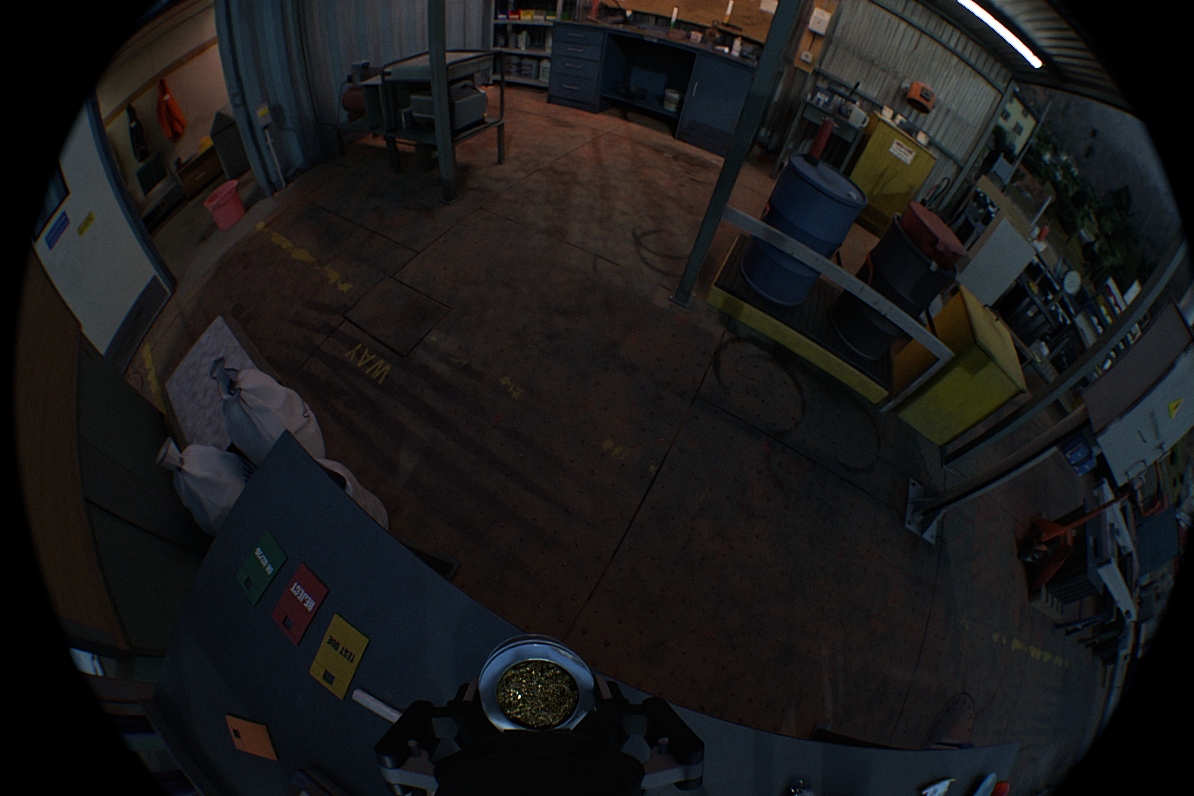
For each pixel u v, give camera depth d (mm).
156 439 772
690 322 1679
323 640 266
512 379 1408
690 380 1517
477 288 1616
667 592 1094
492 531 1120
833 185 1189
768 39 715
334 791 155
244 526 301
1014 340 1979
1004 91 1078
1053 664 737
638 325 1624
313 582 296
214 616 225
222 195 1588
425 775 81
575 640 983
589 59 2474
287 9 907
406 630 299
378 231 1762
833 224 1222
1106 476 1560
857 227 2623
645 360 1535
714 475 1322
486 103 1825
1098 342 539
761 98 886
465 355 1432
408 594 319
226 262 1538
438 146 1630
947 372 1260
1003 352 1078
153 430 780
